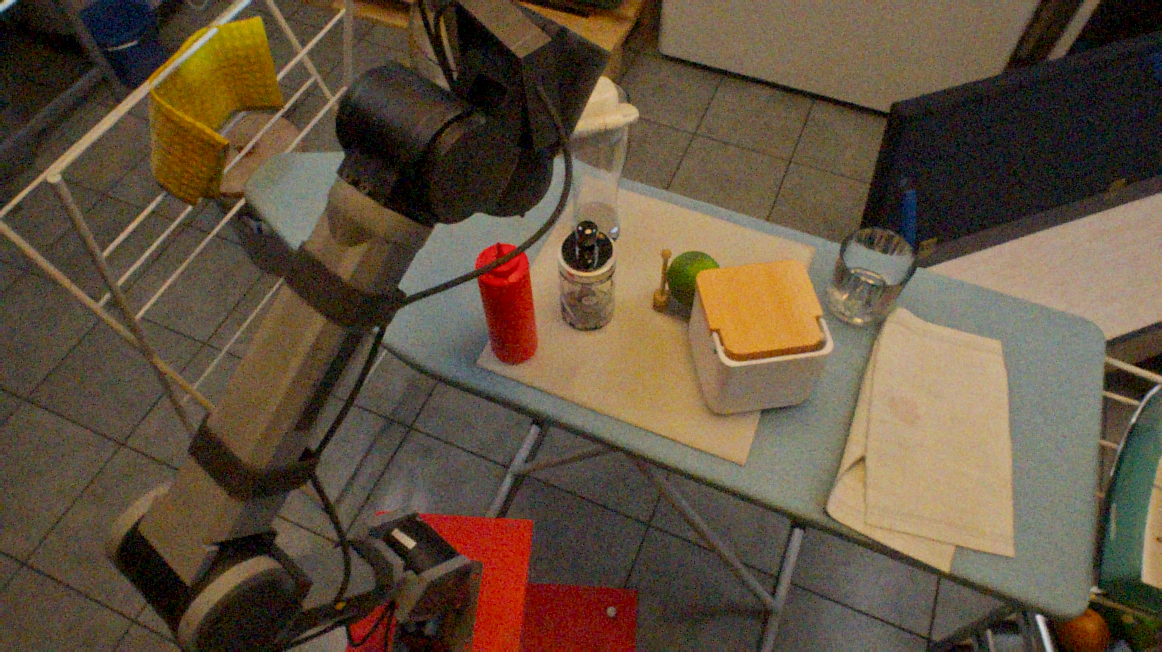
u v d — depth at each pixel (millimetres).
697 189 2256
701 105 2458
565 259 847
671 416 871
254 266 2110
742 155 2332
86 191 2272
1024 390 888
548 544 1677
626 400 882
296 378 394
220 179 1061
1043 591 763
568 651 1542
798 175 2284
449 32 464
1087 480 827
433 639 721
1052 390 888
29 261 2126
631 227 1027
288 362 396
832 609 1596
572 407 881
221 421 409
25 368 1935
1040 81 1357
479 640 786
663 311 949
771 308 815
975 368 900
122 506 1732
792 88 2500
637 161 2322
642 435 860
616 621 1573
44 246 2156
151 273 2100
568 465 1778
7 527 1708
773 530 1690
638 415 872
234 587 411
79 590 1630
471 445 1808
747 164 2311
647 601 1608
